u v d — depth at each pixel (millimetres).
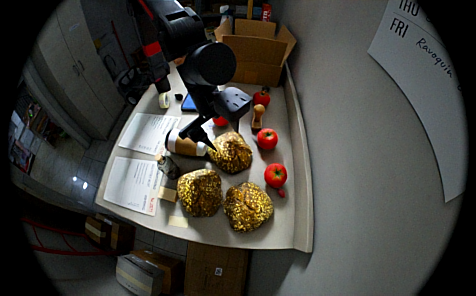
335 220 180
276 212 314
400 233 57
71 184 1016
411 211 53
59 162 1121
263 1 1323
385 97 101
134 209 289
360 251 104
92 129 1157
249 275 767
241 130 423
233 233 288
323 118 265
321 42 242
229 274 713
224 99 205
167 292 568
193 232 283
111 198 291
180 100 480
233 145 352
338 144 209
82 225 815
